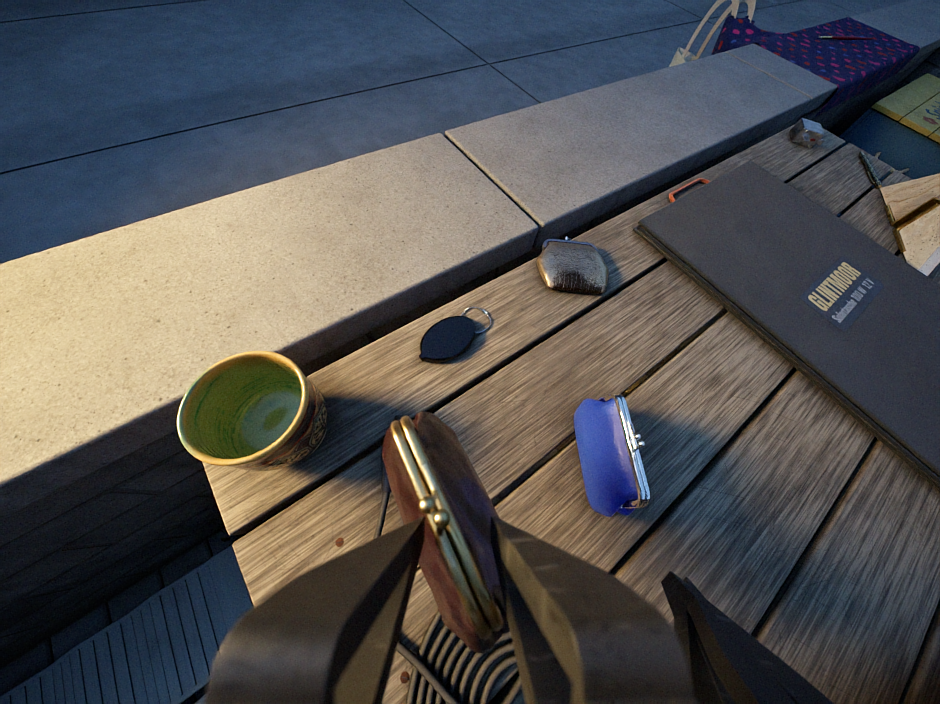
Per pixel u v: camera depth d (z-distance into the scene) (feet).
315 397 0.852
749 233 1.610
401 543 0.314
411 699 0.743
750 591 0.933
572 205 1.693
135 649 1.839
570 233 2.029
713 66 2.788
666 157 2.011
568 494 1.007
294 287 1.278
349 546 0.885
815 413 1.237
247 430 0.928
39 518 1.160
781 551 0.992
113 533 1.541
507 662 0.791
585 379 1.202
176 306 1.186
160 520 1.723
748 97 2.565
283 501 0.922
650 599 0.899
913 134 3.891
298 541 0.878
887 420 1.179
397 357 1.165
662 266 1.527
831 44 3.442
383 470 0.924
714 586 0.930
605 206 1.872
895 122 3.955
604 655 0.173
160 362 1.083
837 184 2.052
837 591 0.956
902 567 1.006
